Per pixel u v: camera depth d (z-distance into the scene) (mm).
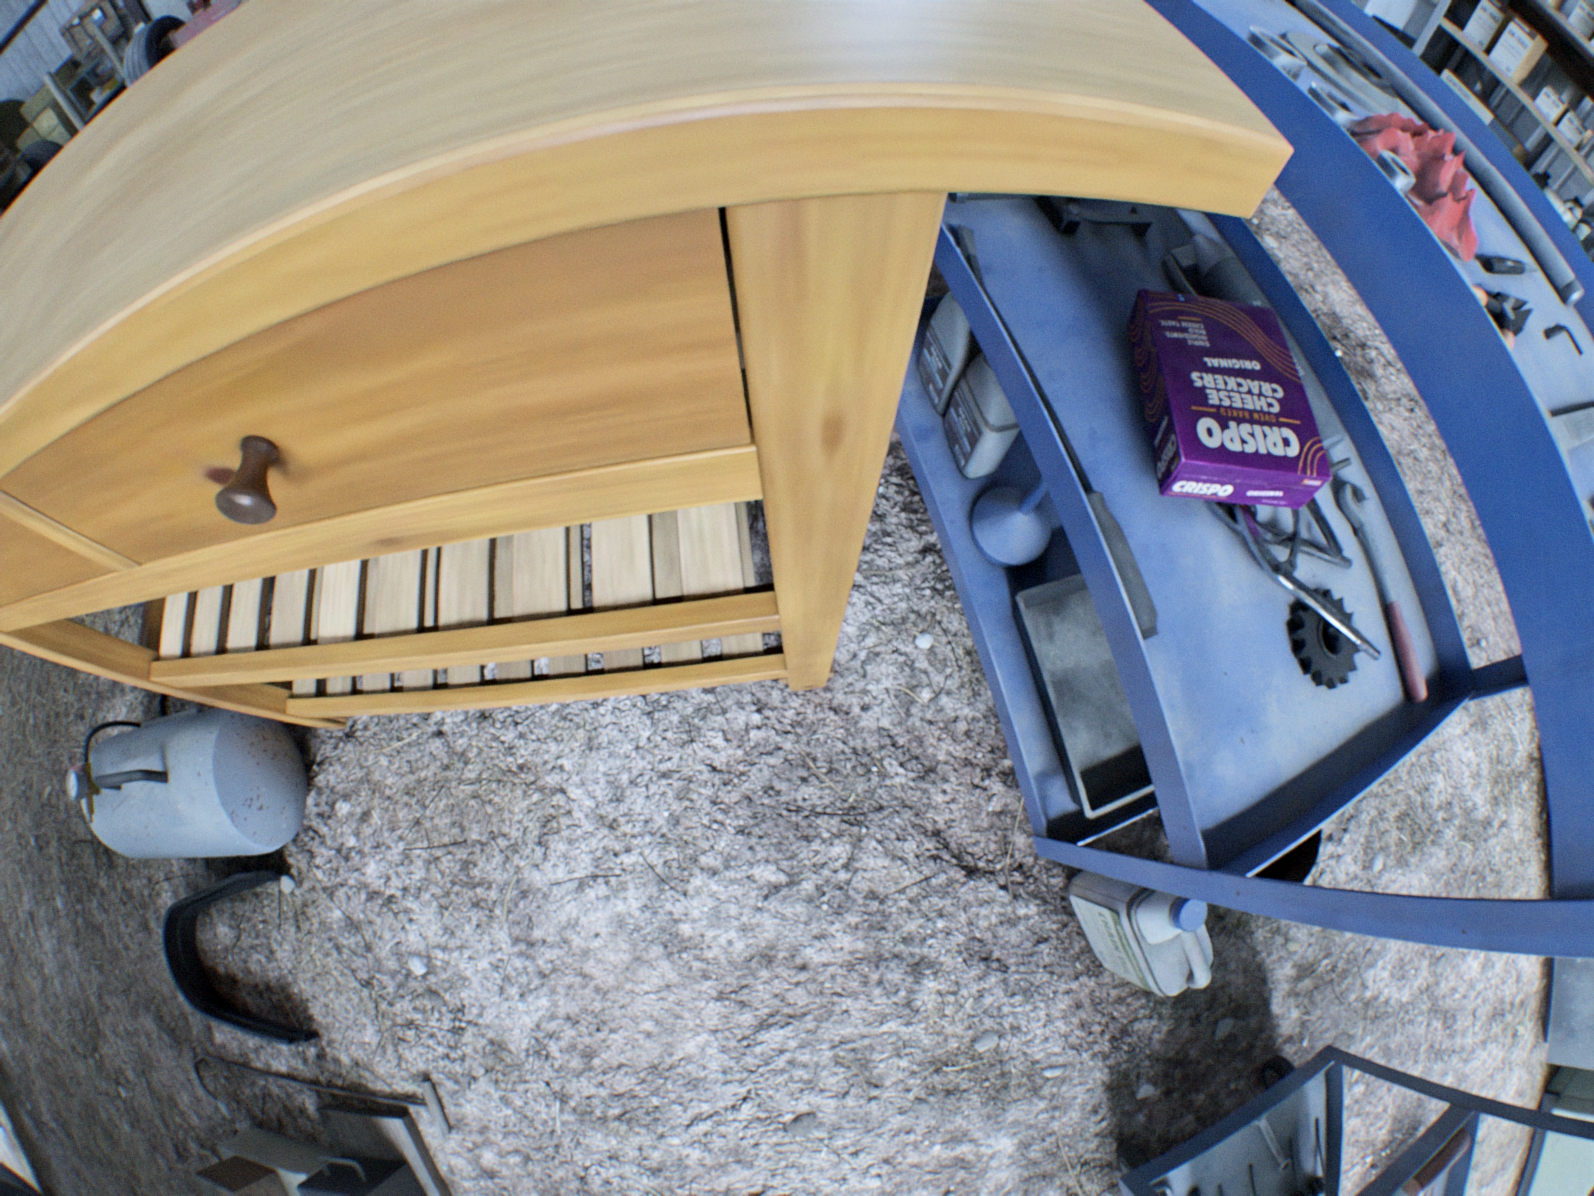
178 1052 622
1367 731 448
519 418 207
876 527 1038
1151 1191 487
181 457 169
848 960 814
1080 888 797
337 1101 662
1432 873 776
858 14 114
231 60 159
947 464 930
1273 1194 480
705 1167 682
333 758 898
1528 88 651
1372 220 158
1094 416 556
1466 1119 227
